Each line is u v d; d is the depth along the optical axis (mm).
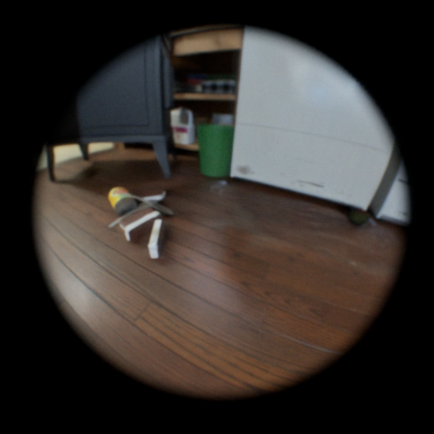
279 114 672
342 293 368
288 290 375
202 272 405
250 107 707
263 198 778
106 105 692
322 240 541
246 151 810
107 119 726
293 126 671
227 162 955
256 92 667
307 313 327
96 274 367
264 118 705
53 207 589
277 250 488
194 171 1038
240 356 257
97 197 681
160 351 253
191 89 1115
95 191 726
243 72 648
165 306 324
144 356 242
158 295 343
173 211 629
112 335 262
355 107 536
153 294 344
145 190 765
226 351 263
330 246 516
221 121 1215
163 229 504
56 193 689
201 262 431
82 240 456
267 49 566
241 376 230
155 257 422
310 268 435
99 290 334
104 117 718
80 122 705
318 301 351
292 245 511
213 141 861
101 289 337
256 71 626
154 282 369
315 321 311
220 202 716
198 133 895
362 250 505
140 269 396
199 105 1576
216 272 408
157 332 280
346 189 689
